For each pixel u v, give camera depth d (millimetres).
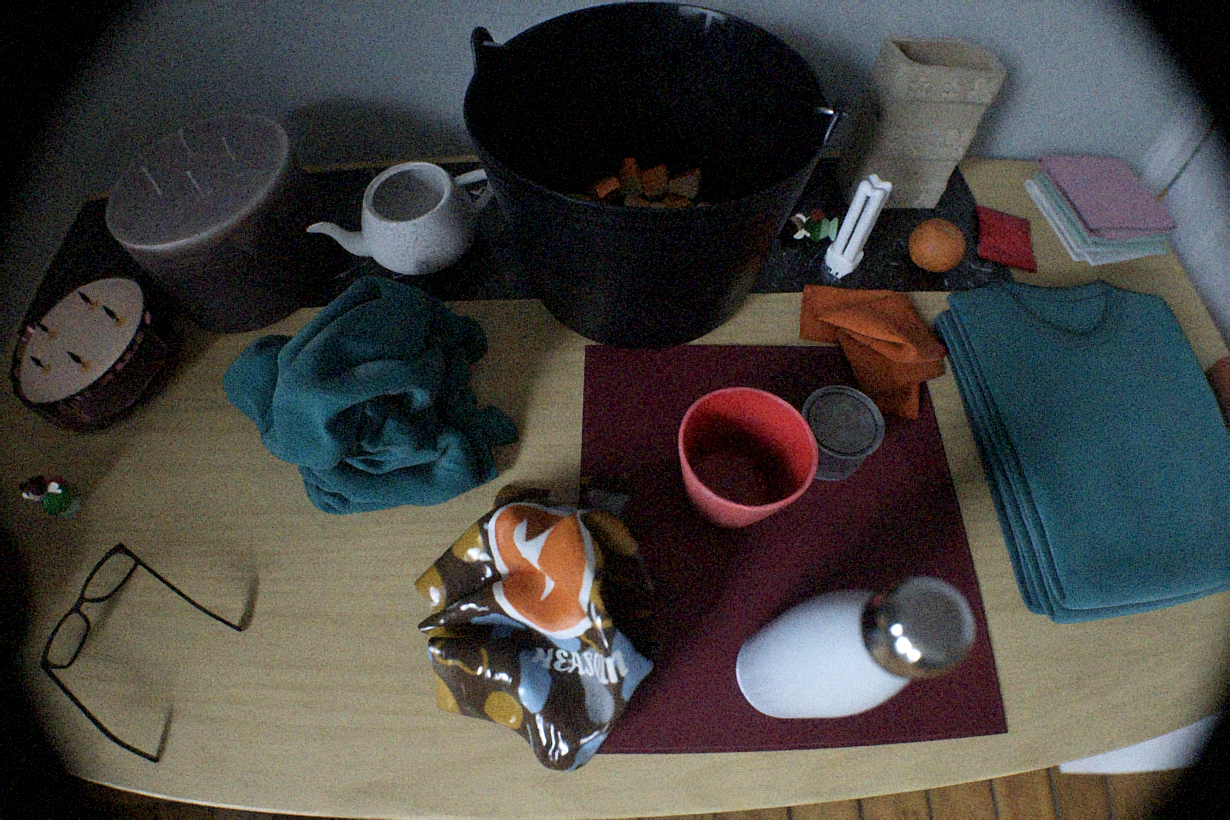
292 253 575
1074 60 654
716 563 497
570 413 566
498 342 605
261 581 484
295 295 606
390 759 423
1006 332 552
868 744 430
